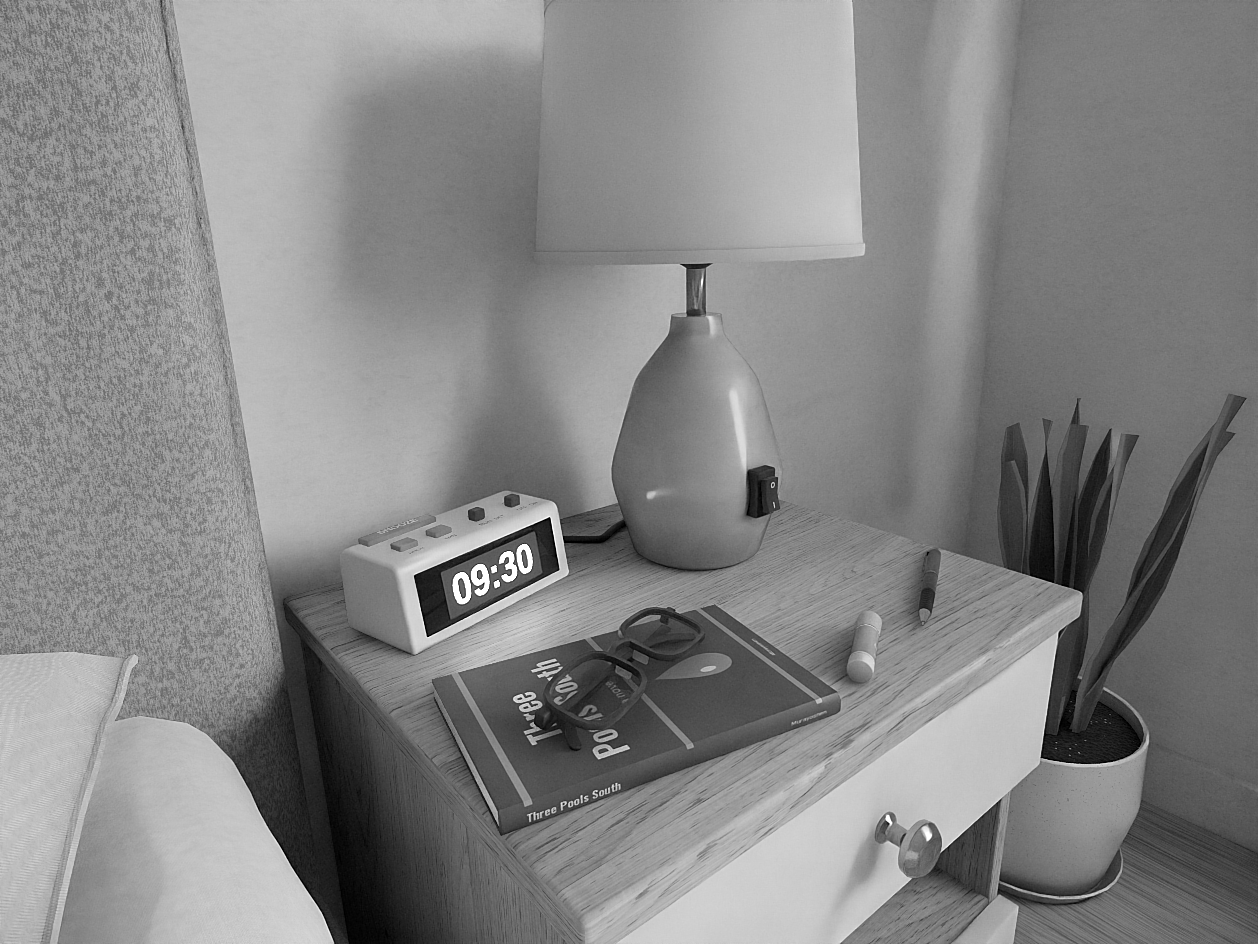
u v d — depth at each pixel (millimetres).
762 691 447
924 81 1022
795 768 404
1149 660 1168
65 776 278
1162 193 1041
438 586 533
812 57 495
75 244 419
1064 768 949
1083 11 1070
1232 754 1108
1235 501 1046
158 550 475
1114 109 1064
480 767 390
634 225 504
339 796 629
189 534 482
